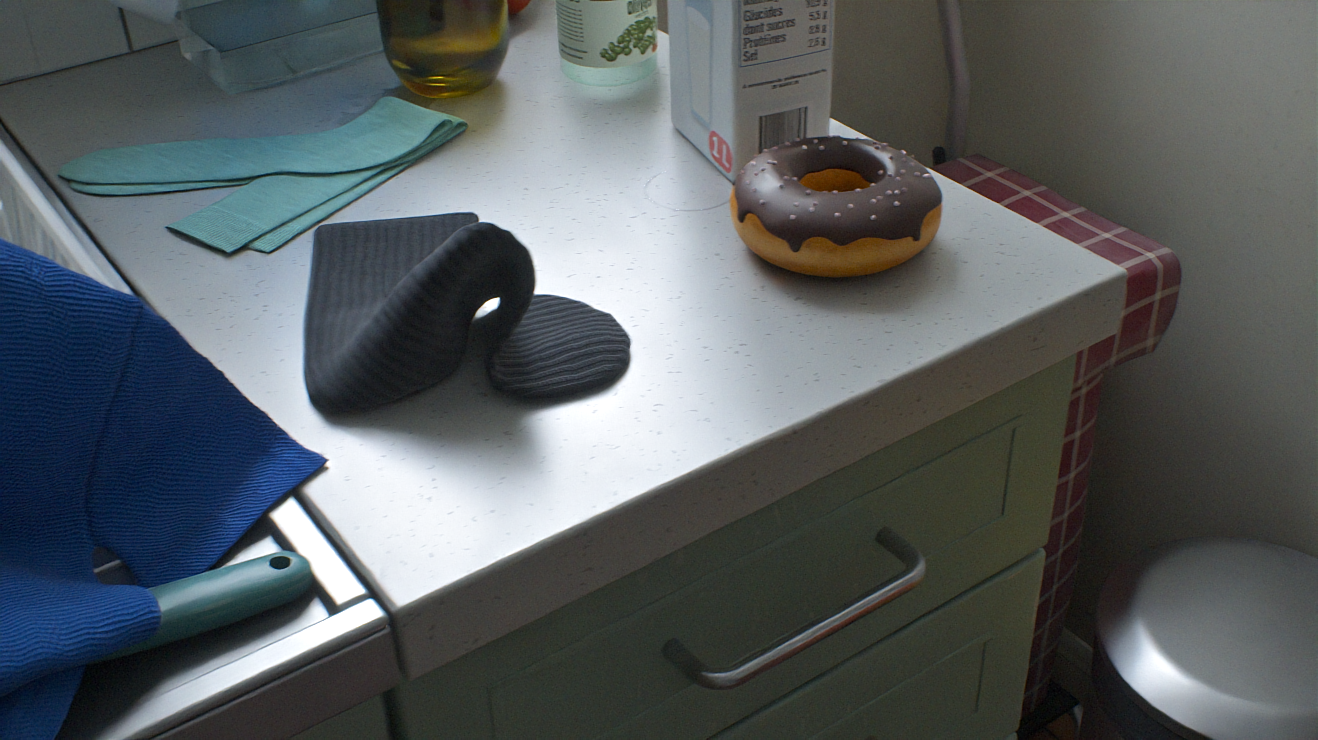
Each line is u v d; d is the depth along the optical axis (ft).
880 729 2.708
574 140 2.819
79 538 1.900
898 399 2.160
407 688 1.936
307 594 1.830
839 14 4.465
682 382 2.145
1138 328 3.986
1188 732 3.626
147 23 3.242
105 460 1.883
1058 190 4.619
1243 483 4.409
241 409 1.993
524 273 2.089
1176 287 3.989
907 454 2.355
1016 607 2.796
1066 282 2.337
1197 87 4.049
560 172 2.710
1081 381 3.904
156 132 2.911
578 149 2.786
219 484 1.975
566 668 2.106
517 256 2.082
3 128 2.962
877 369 2.156
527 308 2.089
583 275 2.404
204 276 2.442
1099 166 4.444
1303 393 4.112
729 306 2.311
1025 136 4.656
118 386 1.808
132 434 1.885
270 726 1.735
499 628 1.888
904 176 2.364
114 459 1.895
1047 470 2.630
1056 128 4.535
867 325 2.254
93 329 1.752
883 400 2.140
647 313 2.303
